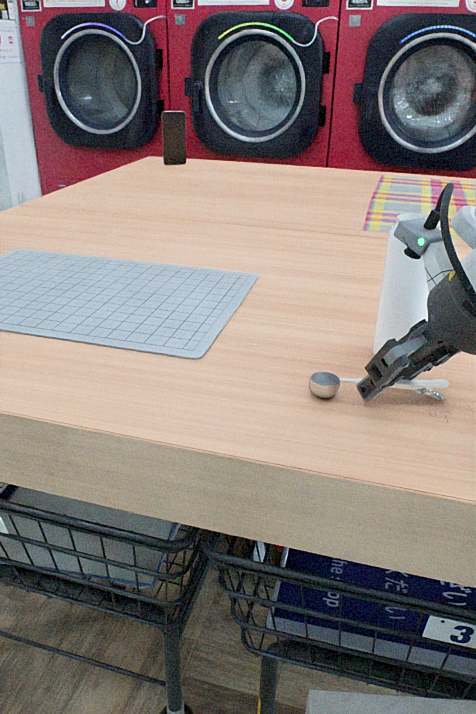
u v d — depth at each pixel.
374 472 0.493
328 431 0.545
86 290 0.845
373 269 0.958
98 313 0.772
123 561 0.864
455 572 0.498
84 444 0.551
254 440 0.531
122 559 0.867
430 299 0.492
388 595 0.549
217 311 0.784
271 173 1.706
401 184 1.594
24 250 1.009
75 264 0.946
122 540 0.629
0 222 1.182
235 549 1.426
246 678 1.127
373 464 0.502
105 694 1.092
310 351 0.691
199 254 1.012
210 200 1.381
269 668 0.791
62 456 0.568
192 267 0.942
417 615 0.797
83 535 0.908
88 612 1.255
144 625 1.230
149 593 1.304
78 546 0.888
